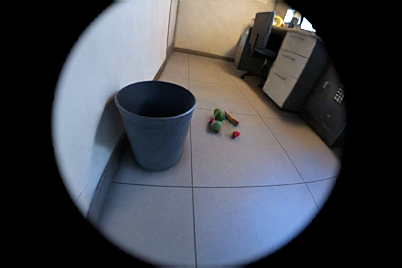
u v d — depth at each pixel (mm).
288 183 593
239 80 1792
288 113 1254
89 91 297
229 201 484
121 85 485
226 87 1463
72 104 241
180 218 408
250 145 765
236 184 548
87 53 261
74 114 252
